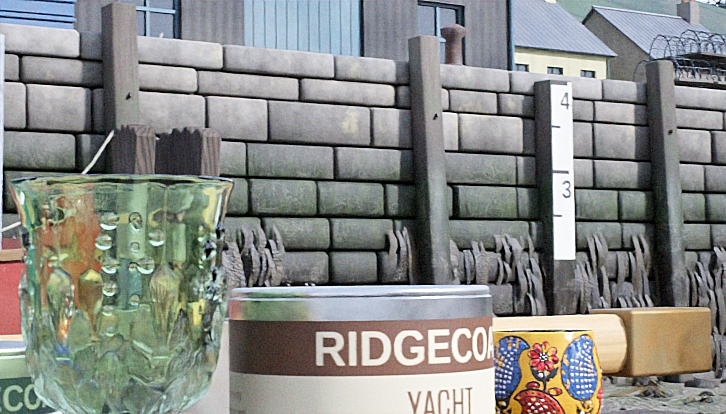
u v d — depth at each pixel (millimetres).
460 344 589
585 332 1069
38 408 628
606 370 1234
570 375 1052
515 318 1187
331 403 574
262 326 590
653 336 1253
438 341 582
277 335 584
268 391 586
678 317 1272
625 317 1244
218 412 814
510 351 1062
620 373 1248
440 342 583
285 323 582
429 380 579
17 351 621
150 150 833
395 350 575
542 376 1049
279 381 583
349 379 573
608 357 1230
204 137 839
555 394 1048
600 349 1224
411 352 577
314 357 576
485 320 606
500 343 1071
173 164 862
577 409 1053
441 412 581
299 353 579
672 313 1268
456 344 588
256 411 591
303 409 577
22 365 621
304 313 579
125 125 842
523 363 1055
